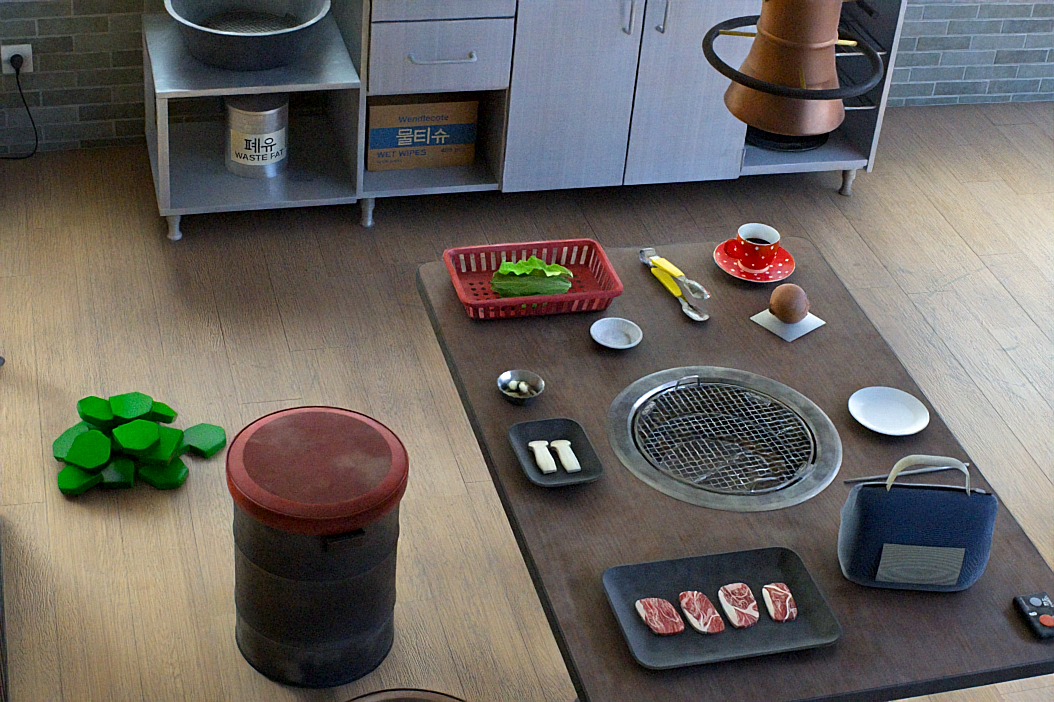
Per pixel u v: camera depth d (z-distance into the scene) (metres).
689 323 3.207
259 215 4.790
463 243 4.755
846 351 3.174
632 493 2.790
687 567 2.636
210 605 3.528
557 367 3.059
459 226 4.827
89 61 4.872
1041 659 2.544
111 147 5.038
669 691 2.436
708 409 3.100
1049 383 4.432
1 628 3.325
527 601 3.617
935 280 4.801
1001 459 4.150
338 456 3.236
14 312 4.317
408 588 3.620
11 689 3.287
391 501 3.183
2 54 4.777
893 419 3.002
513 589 3.643
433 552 3.717
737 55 4.731
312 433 3.286
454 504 3.853
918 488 2.595
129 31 4.855
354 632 3.315
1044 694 3.503
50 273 4.473
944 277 4.818
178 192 4.622
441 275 3.272
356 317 4.421
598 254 3.285
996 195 5.240
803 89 2.436
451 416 4.115
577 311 3.196
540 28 4.530
